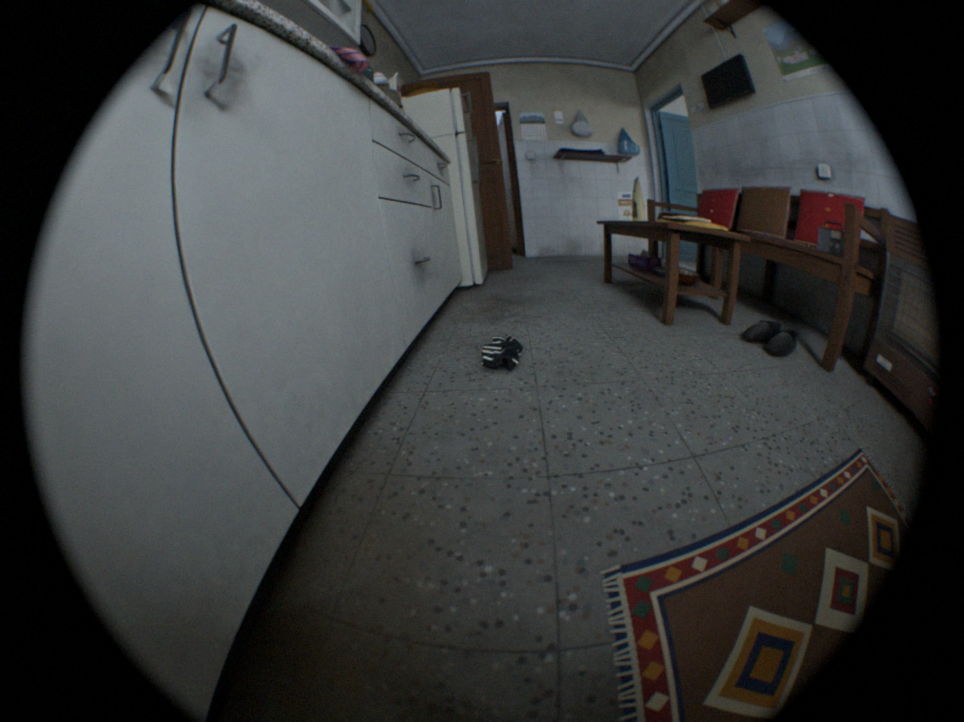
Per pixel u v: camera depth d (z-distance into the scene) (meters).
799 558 0.152
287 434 0.324
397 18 1.045
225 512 0.191
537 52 1.833
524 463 0.503
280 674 0.134
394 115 0.632
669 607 0.206
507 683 0.170
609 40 1.351
